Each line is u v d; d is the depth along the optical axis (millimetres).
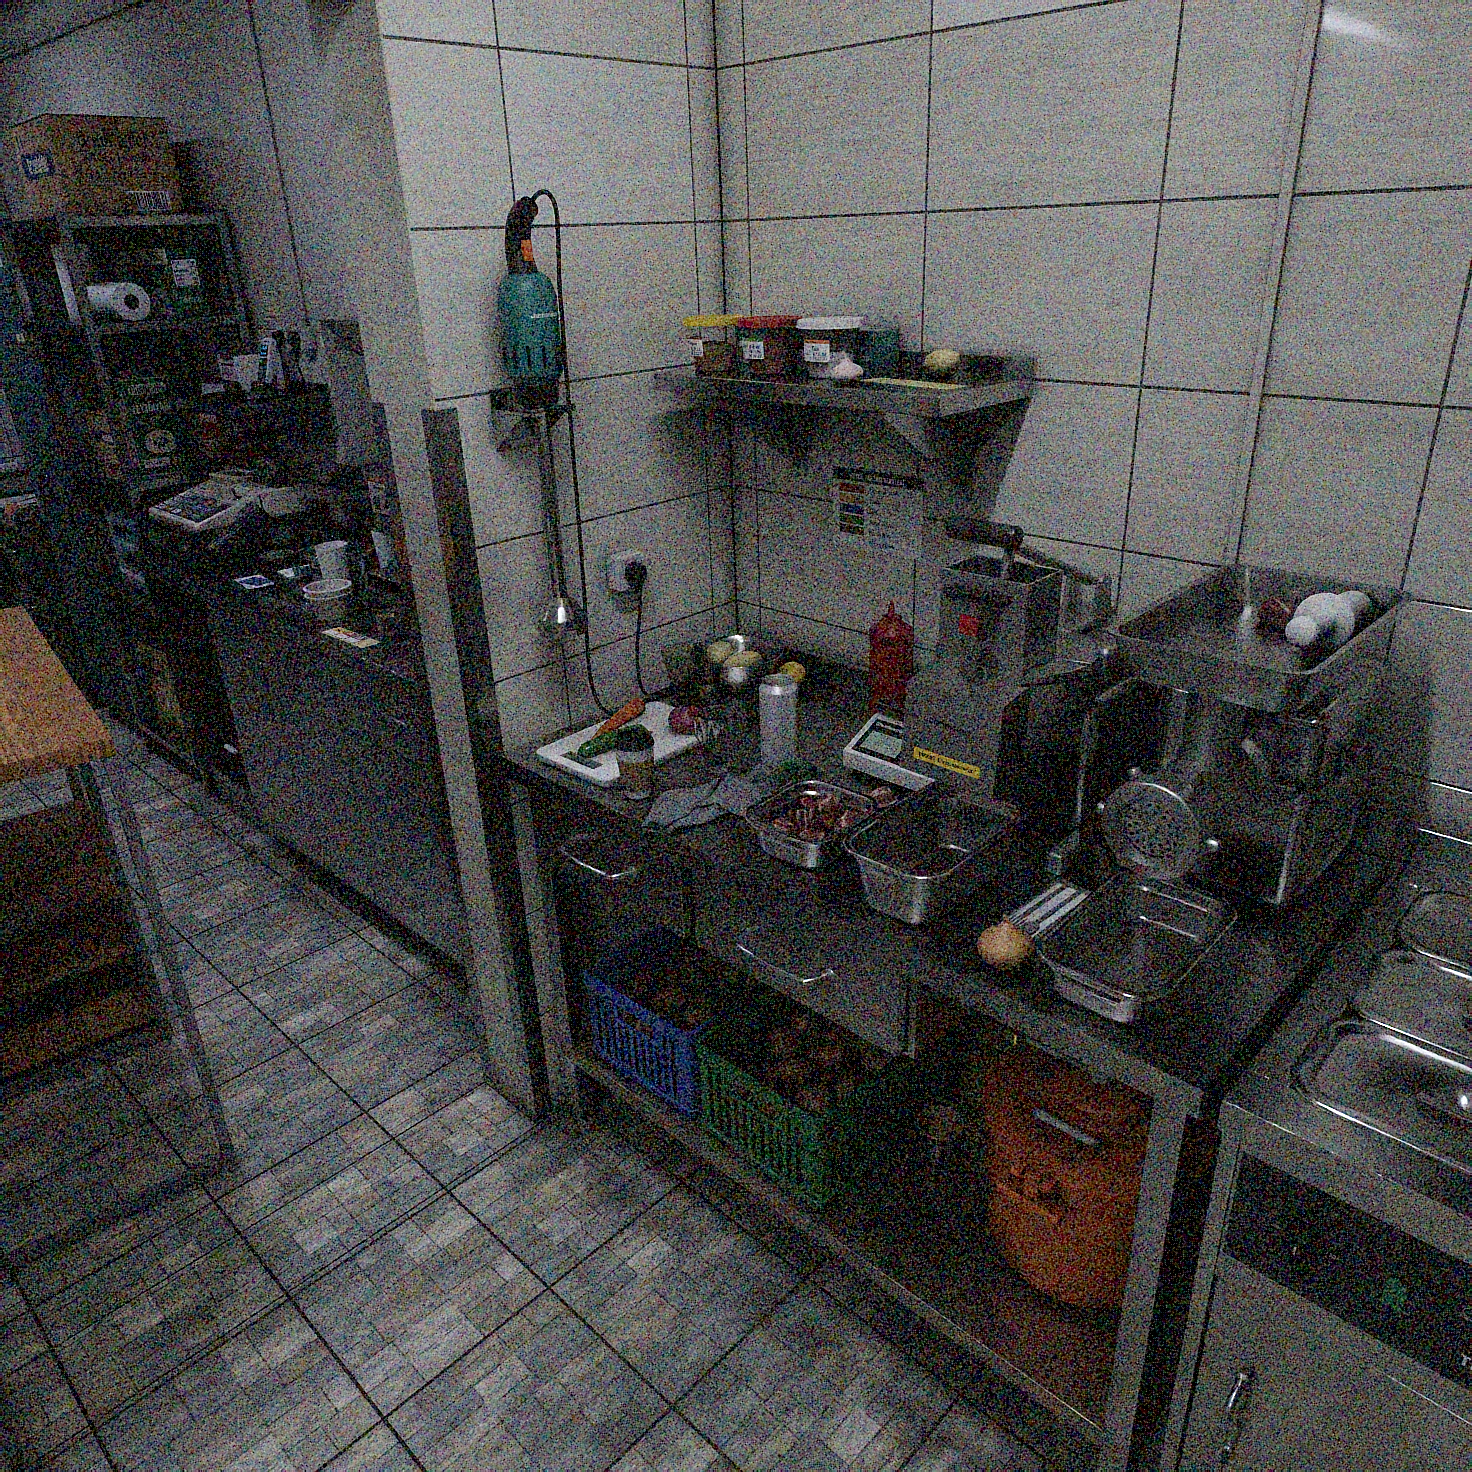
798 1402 1818
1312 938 1420
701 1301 1996
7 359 3966
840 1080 2022
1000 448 1856
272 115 3106
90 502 3923
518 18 1716
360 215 1756
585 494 2052
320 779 2971
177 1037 2716
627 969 2269
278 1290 2047
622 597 2184
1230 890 1484
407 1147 2360
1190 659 1258
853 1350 1899
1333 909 1477
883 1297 1991
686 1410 1812
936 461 1845
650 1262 2075
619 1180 2258
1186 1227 1668
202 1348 1945
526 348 1759
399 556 2021
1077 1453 1728
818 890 1561
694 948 2346
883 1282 1769
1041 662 1469
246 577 3134
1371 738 1500
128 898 2565
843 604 2210
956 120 1726
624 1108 2444
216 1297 2037
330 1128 2418
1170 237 1563
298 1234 2161
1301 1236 1158
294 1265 2096
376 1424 1810
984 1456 1728
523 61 1741
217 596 3010
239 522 3161
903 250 1863
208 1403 1850
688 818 1755
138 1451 1780
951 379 1775
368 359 1879
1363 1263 1134
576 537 2063
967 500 1933
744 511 2319
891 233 1868
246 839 3616
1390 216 1376
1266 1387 1279
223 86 3241
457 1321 1975
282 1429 1805
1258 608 1534
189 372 4006
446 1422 1807
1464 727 1503
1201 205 1522
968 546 1962
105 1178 2309
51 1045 2602
